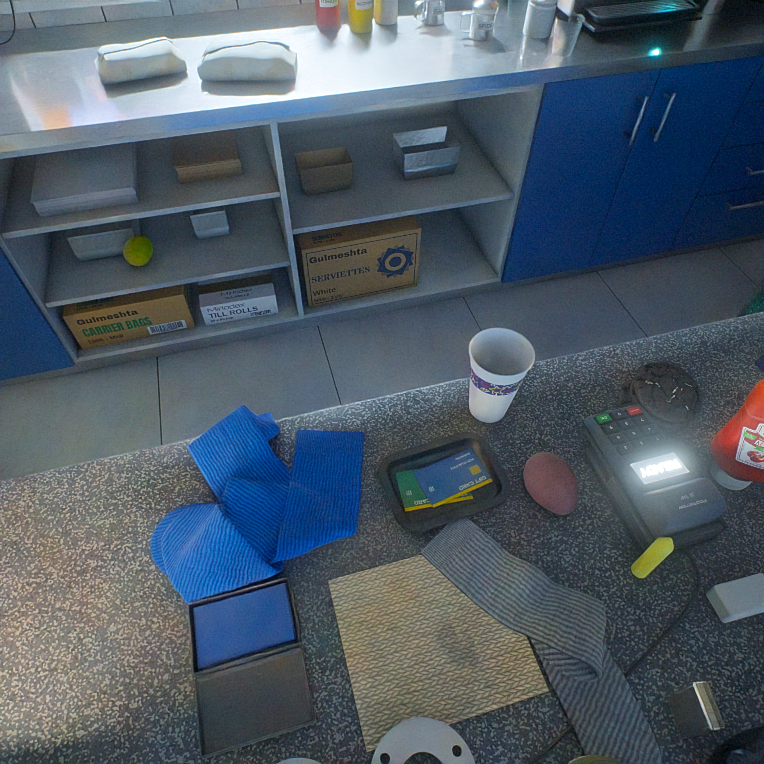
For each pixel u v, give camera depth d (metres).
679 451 0.753
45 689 0.572
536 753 0.542
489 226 2.185
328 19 1.693
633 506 0.667
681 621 0.619
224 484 0.707
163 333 2.006
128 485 0.714
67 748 0.541
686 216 2.209
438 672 0.583
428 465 0.733
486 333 0.726
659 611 0.625
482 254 2.295
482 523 0.687
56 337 1.823
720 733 0.554
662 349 0.865
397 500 0.686
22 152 1.396
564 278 2.388
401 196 1.916
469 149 2.105
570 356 0.854
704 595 0.636
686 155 1.970
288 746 0.544
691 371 0.838
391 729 0.545
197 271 1.852
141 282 1.816
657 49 1.661
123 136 1.405
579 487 0.718
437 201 1.900
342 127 2.196
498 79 1.562
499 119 1.924
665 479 0.663
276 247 1.931
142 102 1.434
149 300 1.884
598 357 0.854
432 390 0.811
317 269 1.972
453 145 1.967
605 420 0.725
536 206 1.958
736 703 0.570
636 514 0.659
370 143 2.124
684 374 0.769
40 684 0.575
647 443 0.698
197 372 2.054
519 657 0.592
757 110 1.905
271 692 0.570
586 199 1.997
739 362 0.850
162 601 0.626
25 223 1.578
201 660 0.577
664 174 2.009
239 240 1.952
